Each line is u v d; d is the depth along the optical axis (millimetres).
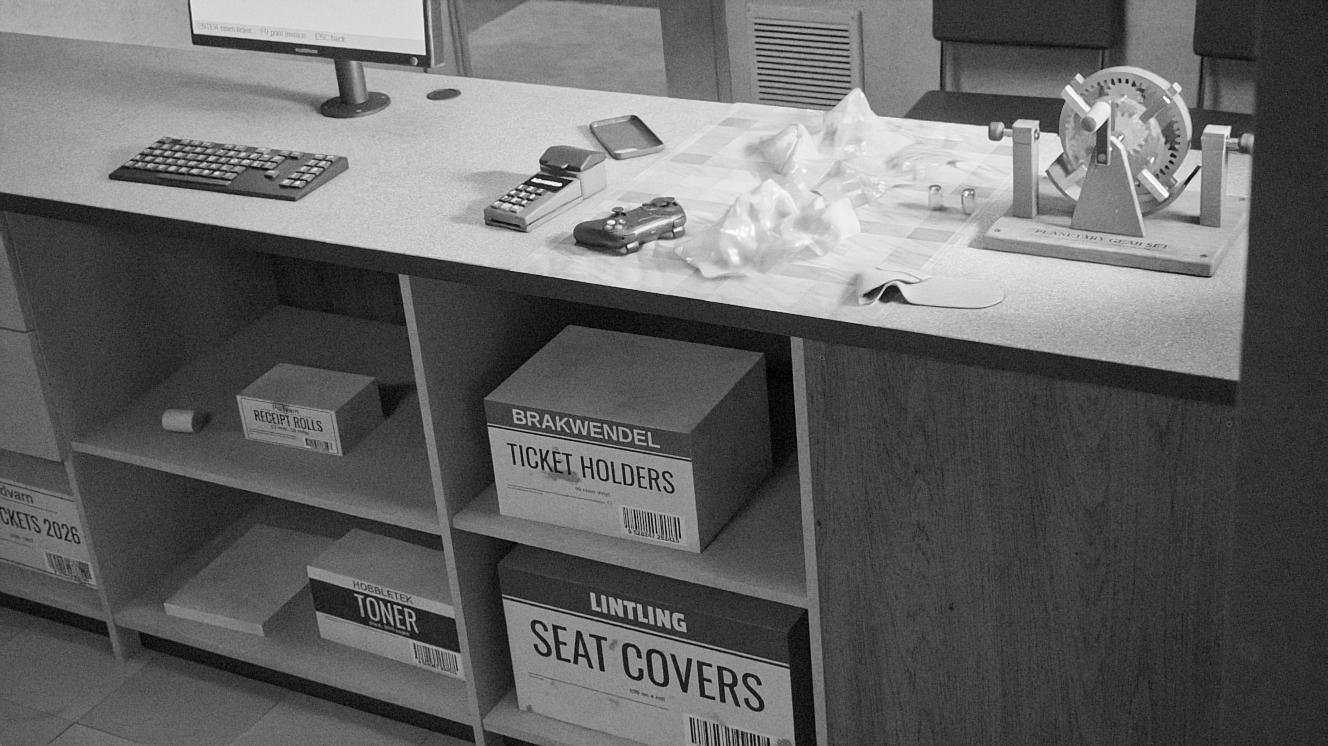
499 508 2969
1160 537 2352
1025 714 2574
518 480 2902
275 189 2942
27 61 3690
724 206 2752
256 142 3167
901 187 2758
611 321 3297
